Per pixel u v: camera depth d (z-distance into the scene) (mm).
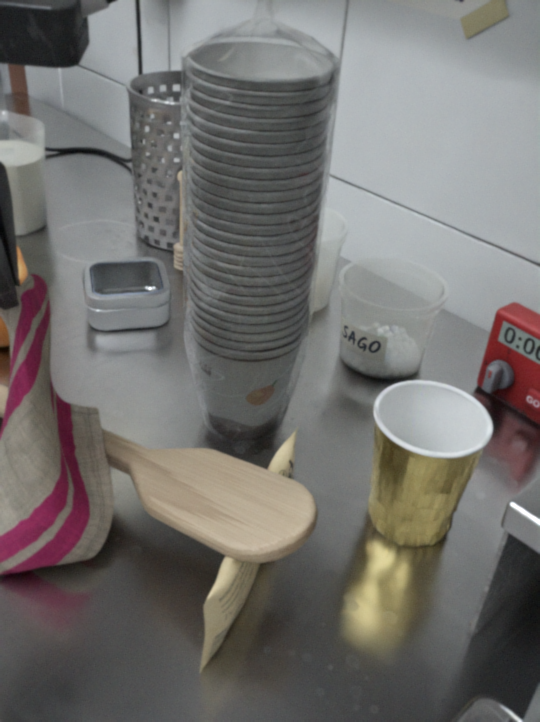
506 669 441
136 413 612
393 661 440
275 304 507
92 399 623
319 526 523
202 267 498
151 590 470
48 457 440
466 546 516
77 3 319
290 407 631
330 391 653
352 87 776
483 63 659
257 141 437
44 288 449
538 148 650
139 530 510
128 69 1064
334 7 757
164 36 977
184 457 484
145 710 407
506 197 690
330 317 755
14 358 434
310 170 465
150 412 614
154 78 841
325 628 456
